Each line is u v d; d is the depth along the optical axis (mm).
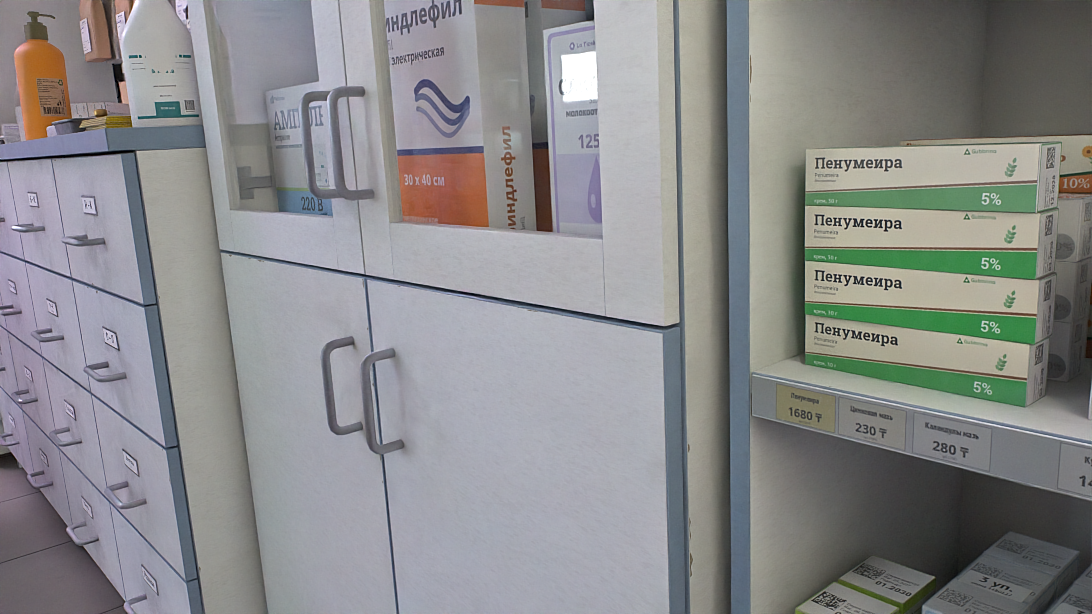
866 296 526
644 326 575
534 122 852
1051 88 707
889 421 489
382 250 818
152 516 1280
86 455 1581
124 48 1108
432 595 864
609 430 616
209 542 1212
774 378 549
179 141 1120
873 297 523
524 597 737
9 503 2189
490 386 721
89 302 1348
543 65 827
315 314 957
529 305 668
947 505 806
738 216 546
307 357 994
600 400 618
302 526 1097
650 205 548
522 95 820
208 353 1179
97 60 2319
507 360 696
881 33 622
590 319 611
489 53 789
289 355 1033
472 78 792
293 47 1169
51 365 1689
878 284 519
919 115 675
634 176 554
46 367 1735
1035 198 443
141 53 1106
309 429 1026
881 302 519
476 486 765
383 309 837
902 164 495
